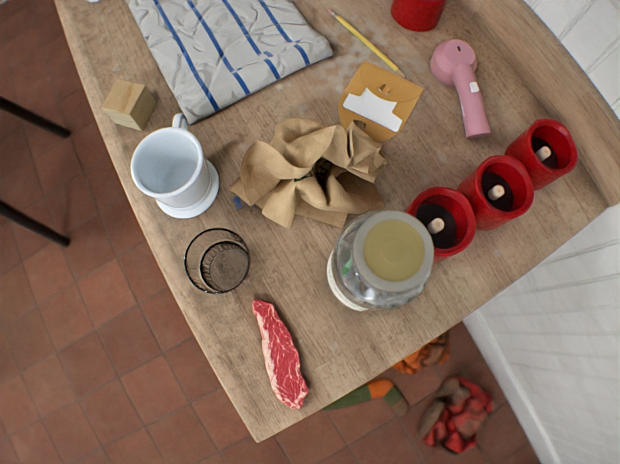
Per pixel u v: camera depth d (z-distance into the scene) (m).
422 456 1.287
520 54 0.547
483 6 0.556
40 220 1.435
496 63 0.580
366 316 0.493
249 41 0.569
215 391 1.323
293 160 0.443
